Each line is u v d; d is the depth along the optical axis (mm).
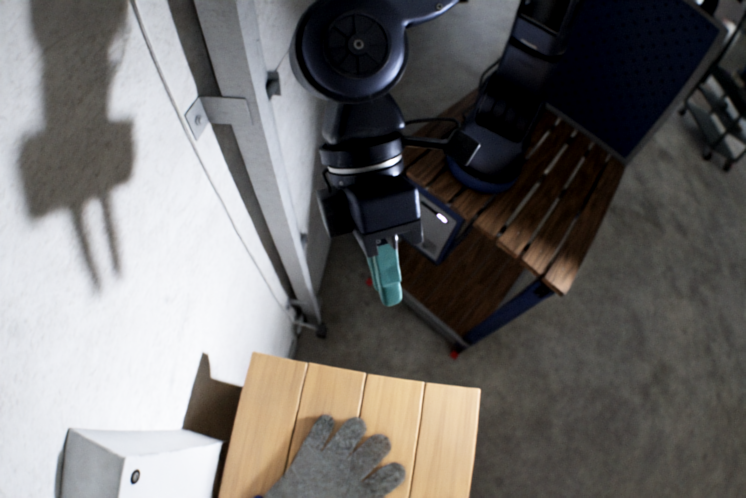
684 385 1372
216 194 533
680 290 1665
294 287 1042
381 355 1425
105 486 214
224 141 521
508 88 613
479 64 2564
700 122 2423
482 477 1190
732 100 1876
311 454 467
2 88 133
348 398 520
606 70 780
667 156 2291
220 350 639
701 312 1597
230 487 434
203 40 382
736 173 2408
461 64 2535
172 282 439
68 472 211
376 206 237
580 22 739
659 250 1798
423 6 198
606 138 921
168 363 444
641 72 702
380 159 244
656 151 2297
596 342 1493
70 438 229
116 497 212
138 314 365
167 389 443
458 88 2357
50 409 214
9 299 174
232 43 335
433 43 2673
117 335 325
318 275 1430
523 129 637
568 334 1509
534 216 793
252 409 499
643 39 636
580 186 858
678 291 1661
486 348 1463
